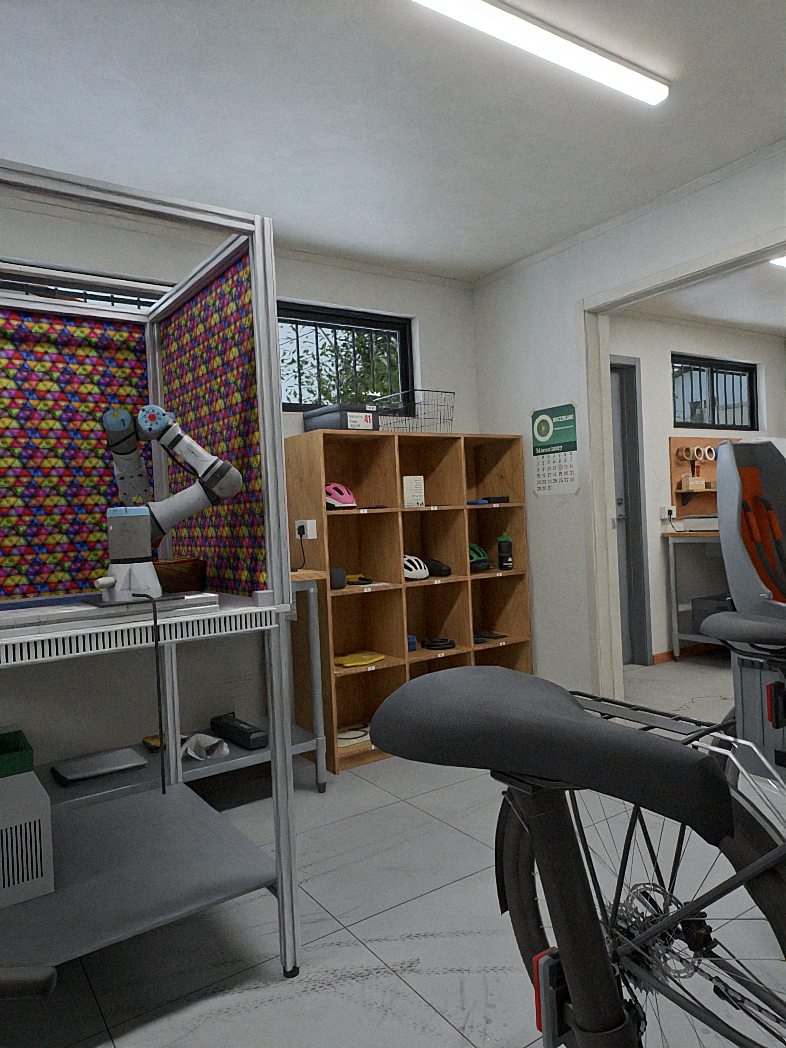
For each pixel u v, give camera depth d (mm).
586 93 2274
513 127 2449
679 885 2117
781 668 1039
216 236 3235
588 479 3469
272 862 1879
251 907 2106
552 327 3628
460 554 3592
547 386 3675
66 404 2347
